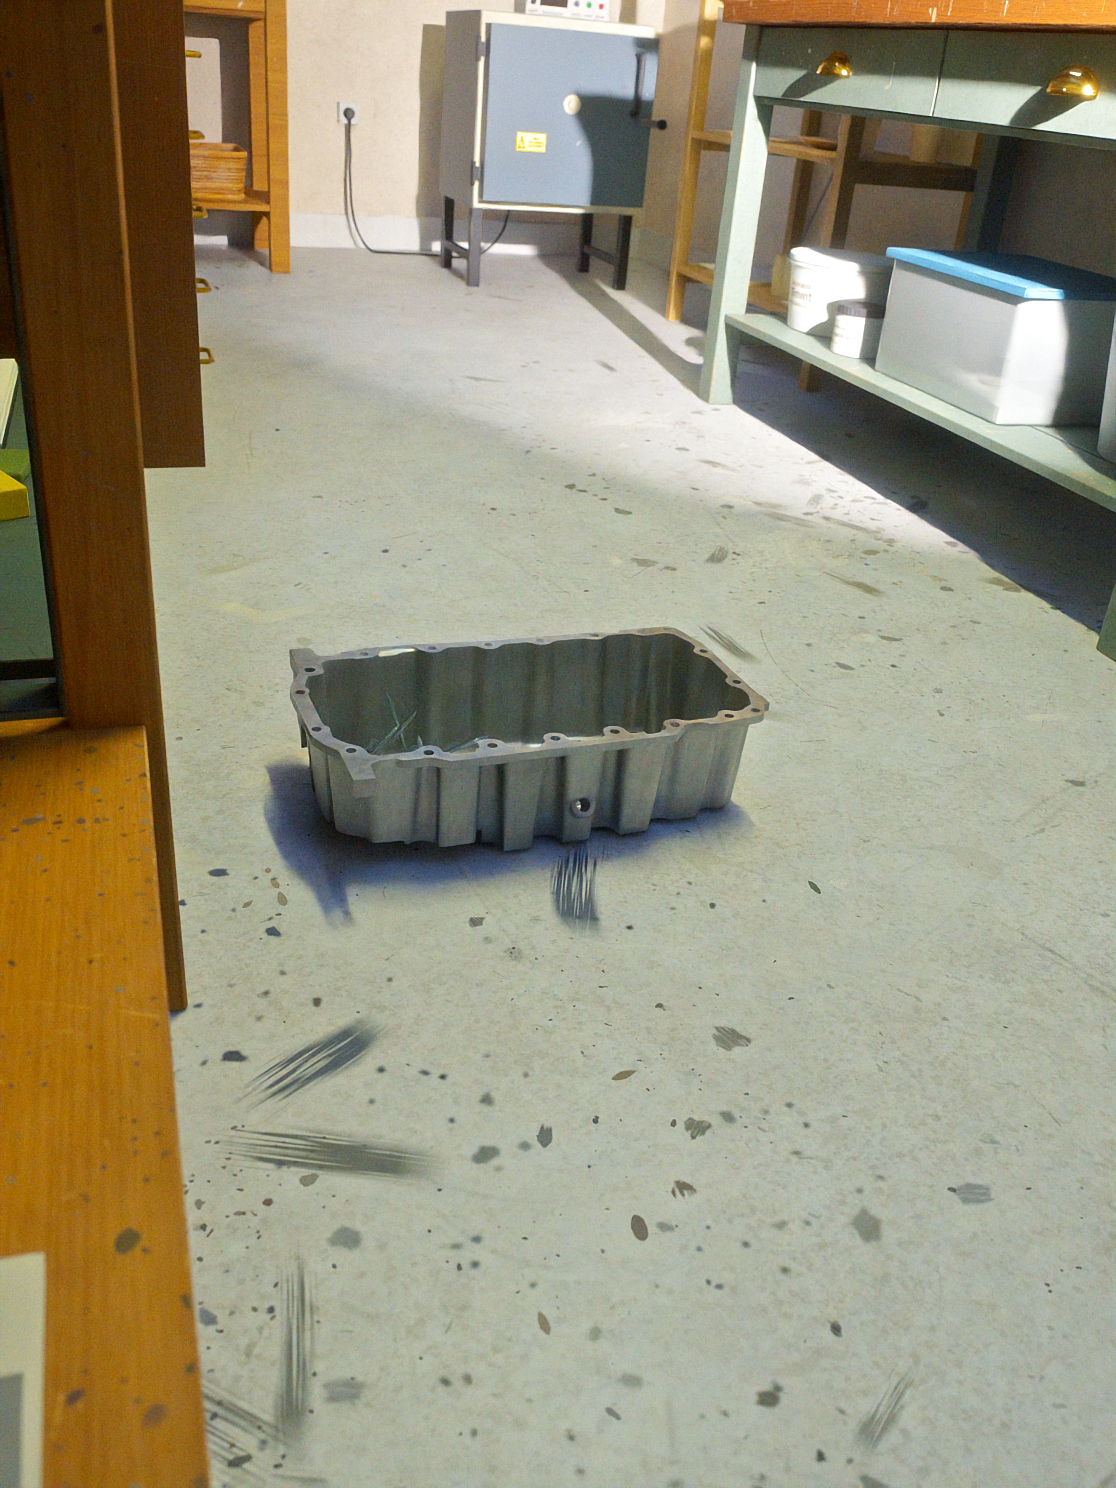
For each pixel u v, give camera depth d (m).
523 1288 0.762
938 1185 0.859
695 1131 0.887
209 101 4.191
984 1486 0.671
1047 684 1.614
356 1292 0.750
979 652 1.689
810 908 1.137
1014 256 2.258
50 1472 0.396
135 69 1.825
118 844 0.707
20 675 1.015
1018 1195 0.856
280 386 2.668
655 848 1.205
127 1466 0.400
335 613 1.636
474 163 3.766
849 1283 0.783
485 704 1.313
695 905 1.128
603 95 3.732
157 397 2.059
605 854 1.189
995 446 1.909
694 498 2.192
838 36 2.202
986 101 1.847
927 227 3.151
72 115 0.653
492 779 1.140
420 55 4.321
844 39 2.185
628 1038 0.967
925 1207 0.841
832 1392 0.715
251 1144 0.845
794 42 2.343
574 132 3.758
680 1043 0.967
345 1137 0.857
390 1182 0.826
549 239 4.748
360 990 0.992
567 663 1.335
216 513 1.938
